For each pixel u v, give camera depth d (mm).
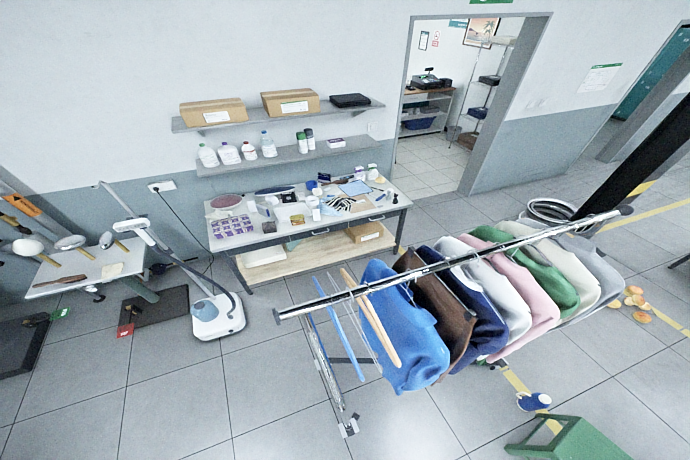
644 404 1827
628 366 2011
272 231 1981
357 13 1684
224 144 1837
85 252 1764
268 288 2550
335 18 1664
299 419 1766
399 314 920
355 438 1690
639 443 1668
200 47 1546
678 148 1816
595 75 2800
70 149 1697
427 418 1768
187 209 2314
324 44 1748
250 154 1948
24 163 1668
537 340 2163
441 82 4569
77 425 1744
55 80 1441
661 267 2732
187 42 1510
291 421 1758
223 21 1497
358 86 2030
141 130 1754
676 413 1786
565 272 982
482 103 4436
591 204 2505
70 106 1542
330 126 2196
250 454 1633
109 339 2178
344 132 2283
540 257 1055
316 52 1766
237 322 2122
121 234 2273
